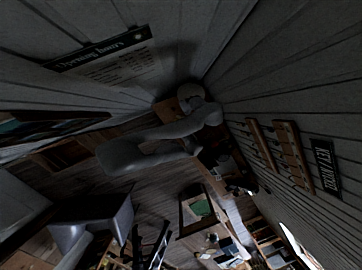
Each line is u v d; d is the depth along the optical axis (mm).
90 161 1793
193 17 224
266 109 427
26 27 138
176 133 315
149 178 2021
